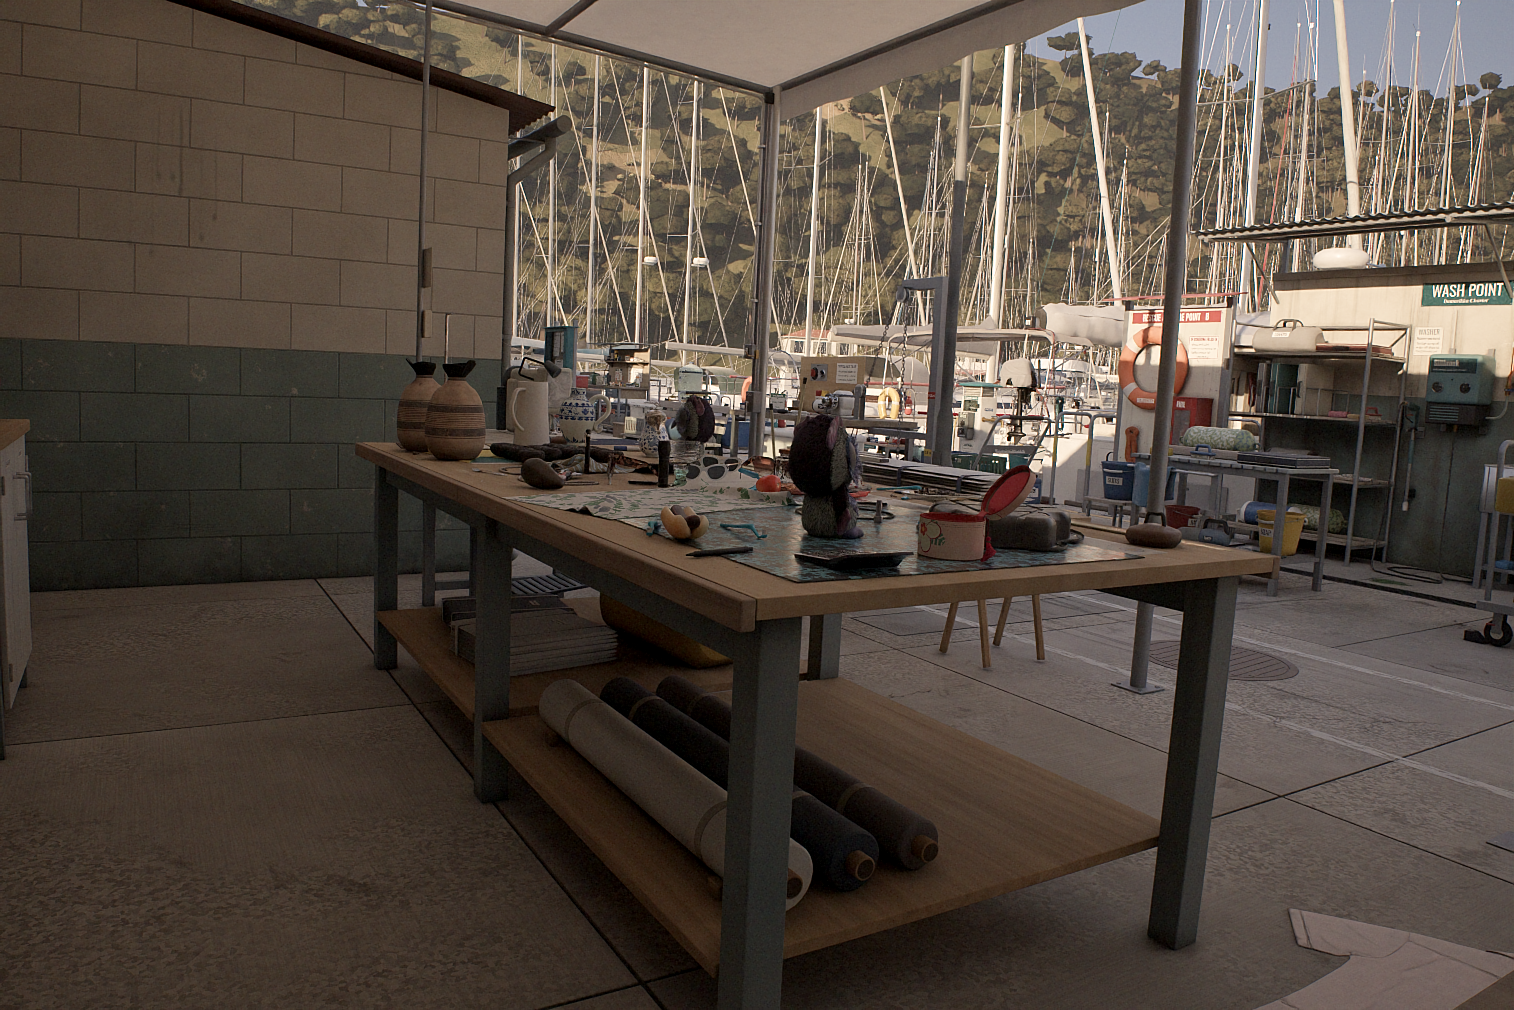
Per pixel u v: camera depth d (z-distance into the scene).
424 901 2.080
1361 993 1.863
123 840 2.244
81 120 4.374
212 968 1.789
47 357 4.422
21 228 4.310
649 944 1.969
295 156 4.843
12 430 2.737
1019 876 1.859
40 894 1.985
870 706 2.829
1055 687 3.861
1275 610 5.498
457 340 5.350
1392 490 7.375
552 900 2.117
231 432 4.850
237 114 4.692
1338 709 3.711
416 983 1.793
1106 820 2.124
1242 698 3.810
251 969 1.797
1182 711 2.002
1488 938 2.080
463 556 5.505
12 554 2.789
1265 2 16.800
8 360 4.346
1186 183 3.665
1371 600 5.911
